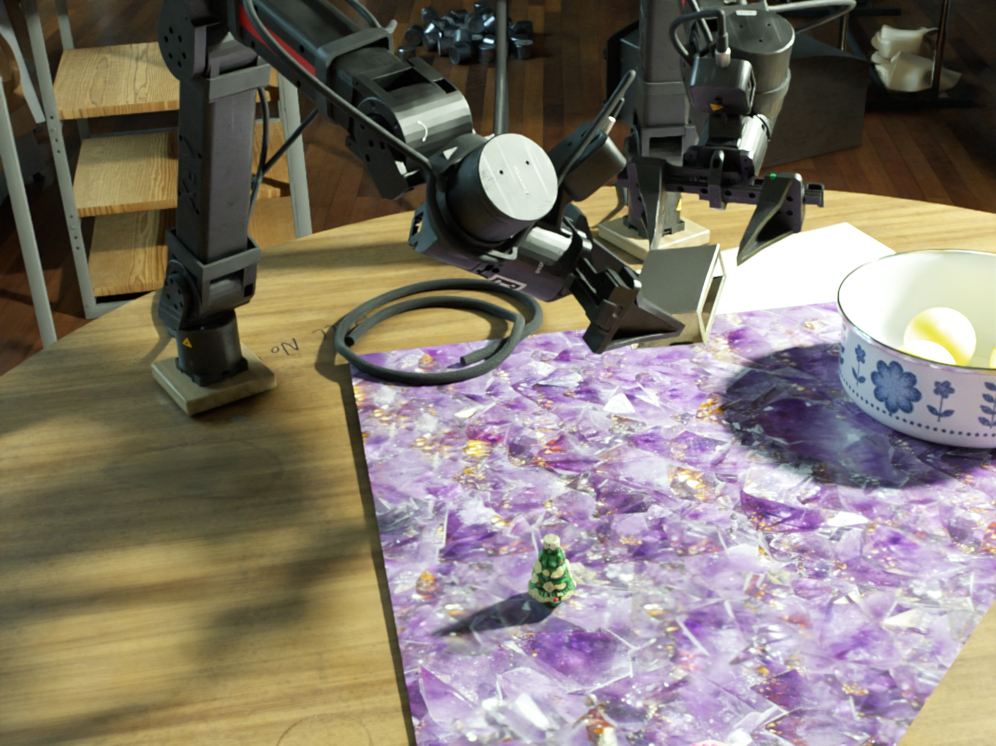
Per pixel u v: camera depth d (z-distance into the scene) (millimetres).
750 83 1133
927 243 1630
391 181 976
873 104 4114
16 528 1210
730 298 1529
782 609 1074
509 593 1100
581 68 4529
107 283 3133
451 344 1448
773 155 3755
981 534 1147
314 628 1079
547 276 1008
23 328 3098
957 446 1250
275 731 985
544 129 4063
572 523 1176
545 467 1249
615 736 964
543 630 1061
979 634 1043
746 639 1046
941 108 4114
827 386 1354
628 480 1228
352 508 1215
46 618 1103
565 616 1074
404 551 1150
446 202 945
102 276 3165
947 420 1232
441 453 1274
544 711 987
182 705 1011
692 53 1255
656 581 1107
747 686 1003
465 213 935
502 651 1042
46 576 1149
